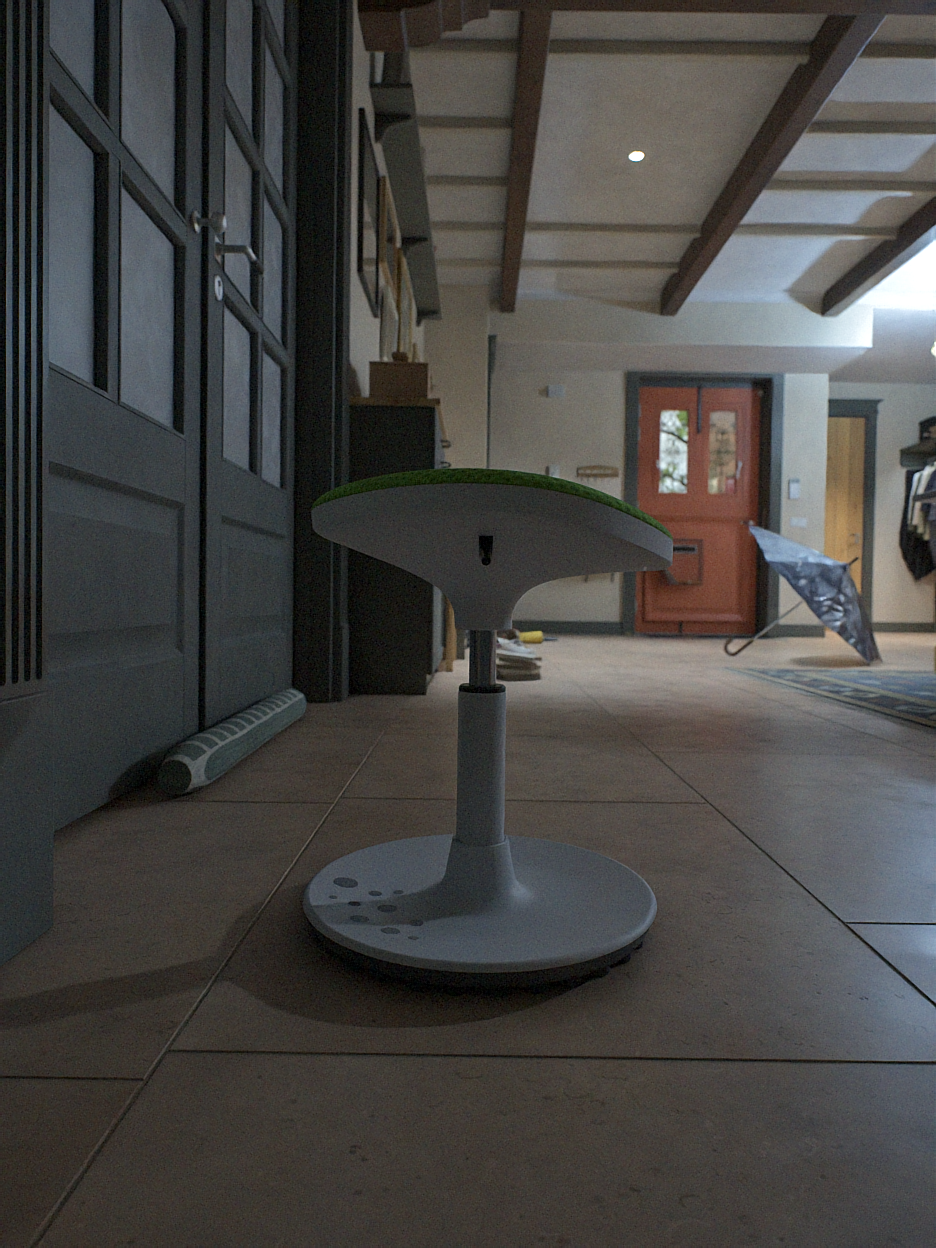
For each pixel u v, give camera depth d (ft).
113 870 3.084
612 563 2.438
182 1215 1.382
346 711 7.363
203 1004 2.091
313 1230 1.353
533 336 20.884
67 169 3.574
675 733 6.413
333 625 7.994
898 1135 1.616
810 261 18.802
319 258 7.817
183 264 4.841
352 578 8.672
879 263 17.836
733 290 20.630
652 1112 1.677
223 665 5.697
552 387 23.350
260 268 5.658
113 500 4.021
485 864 2.599
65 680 3.509
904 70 12.004
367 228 9.755
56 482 3.476
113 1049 1.880
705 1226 1.374
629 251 18.399
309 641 7.883
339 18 7.863
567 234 17.169
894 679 10.971
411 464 8.643
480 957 2.171
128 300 4.210
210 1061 1.837
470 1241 1.335
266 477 6.993
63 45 3.525
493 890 2.591
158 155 4.572
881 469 28.045
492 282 20.162
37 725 2.449
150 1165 1.501
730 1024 2.029
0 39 2.266
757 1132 1.619
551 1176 1.488
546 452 23.529
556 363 22.753
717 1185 1.471
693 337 20.871
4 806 2.283
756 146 13.665
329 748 5.585
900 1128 1.637
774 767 5.161
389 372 8.717
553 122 13.444
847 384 27.984
